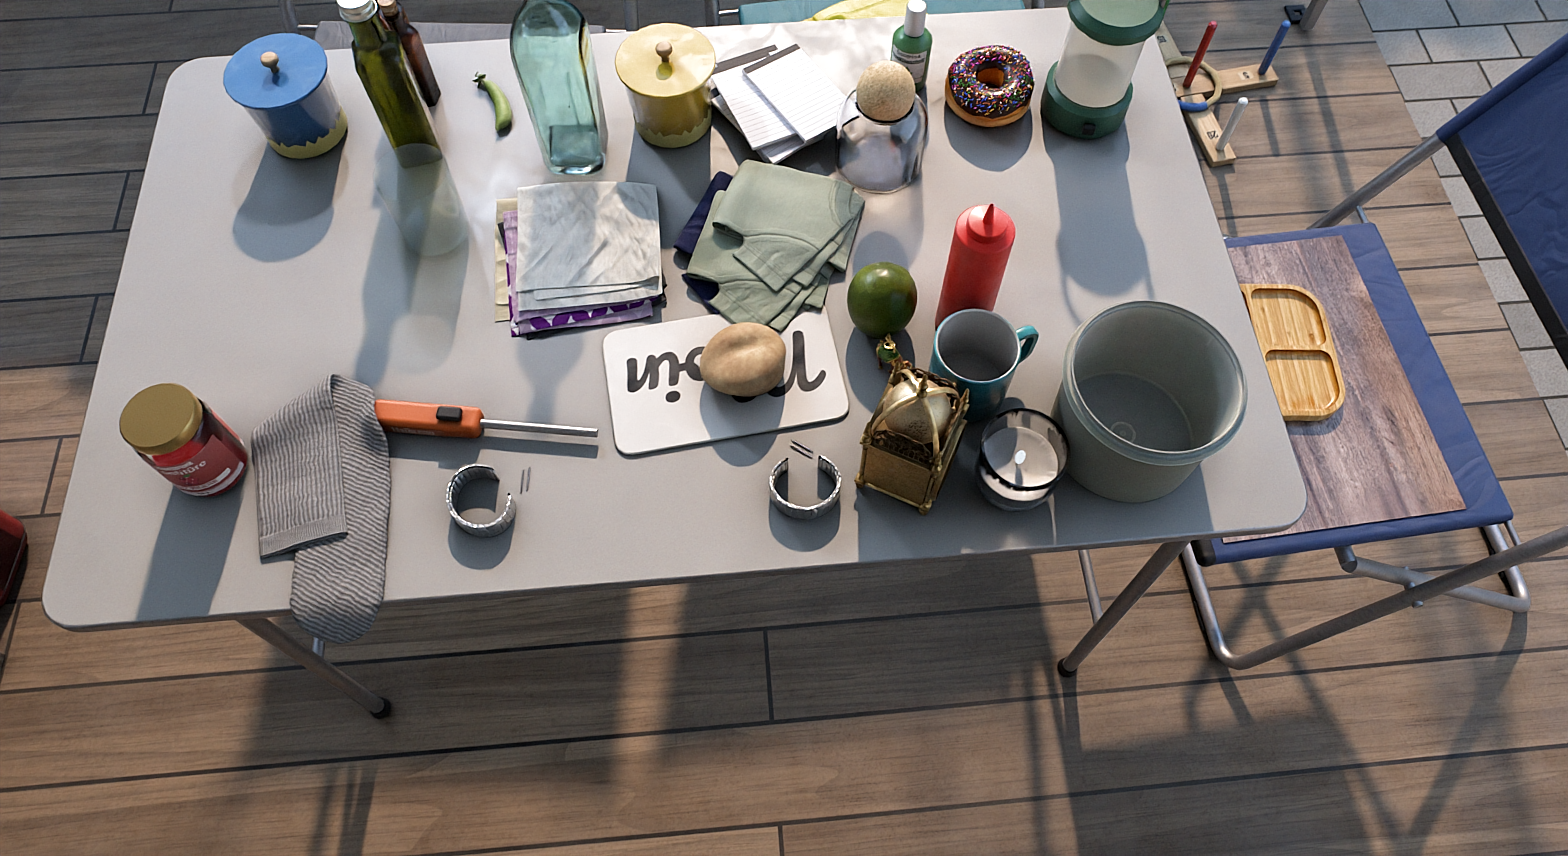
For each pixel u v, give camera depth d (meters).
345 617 0.963
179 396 0.940
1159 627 1.688
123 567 0.980
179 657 1.648
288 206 1.172
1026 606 1.702
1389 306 1.441
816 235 1.133
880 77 1.084
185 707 1.613
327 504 0.999
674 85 1.133
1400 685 1.649
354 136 1.218
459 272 1.134
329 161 1.201
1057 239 1.163
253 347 1.089
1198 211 1.183
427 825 1.541
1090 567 1.513
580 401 1.065
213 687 1.628
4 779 1.563
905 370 0.928
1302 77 2.232
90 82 2.188
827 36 1.298
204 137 1.215
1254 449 1.049
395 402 1.038
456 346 1.092
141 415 0.931
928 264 1.145
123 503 1.009
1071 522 1.012
